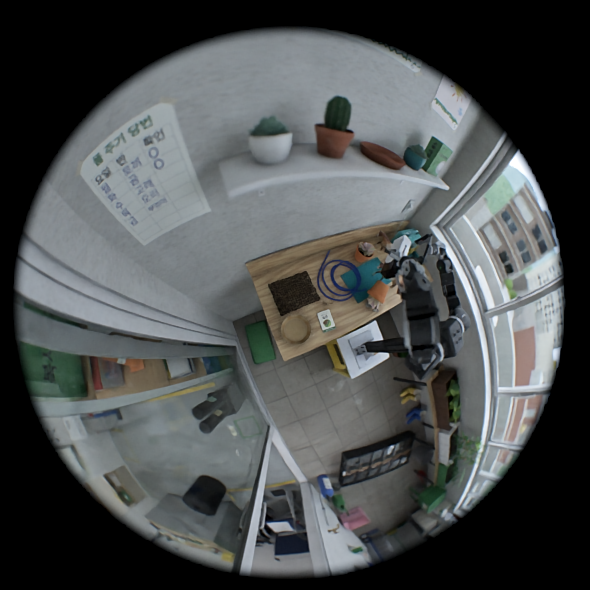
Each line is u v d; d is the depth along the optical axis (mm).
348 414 1314
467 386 635
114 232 237
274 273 847
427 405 1170
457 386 676
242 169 231
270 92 121
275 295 798
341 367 1319
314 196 501
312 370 1451
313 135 262
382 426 1248
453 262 683
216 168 276
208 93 81
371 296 734
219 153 240
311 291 810
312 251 845
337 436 1239
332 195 519
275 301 789
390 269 513
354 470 974
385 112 165
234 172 228
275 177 221
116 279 277
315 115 199
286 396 1373
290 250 753
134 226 274
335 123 171
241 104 136
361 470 966
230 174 226
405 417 1259
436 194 579
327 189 482
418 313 271
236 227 509
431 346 278
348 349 1055
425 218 773
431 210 689
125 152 94
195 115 120
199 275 661
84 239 140
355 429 1257
